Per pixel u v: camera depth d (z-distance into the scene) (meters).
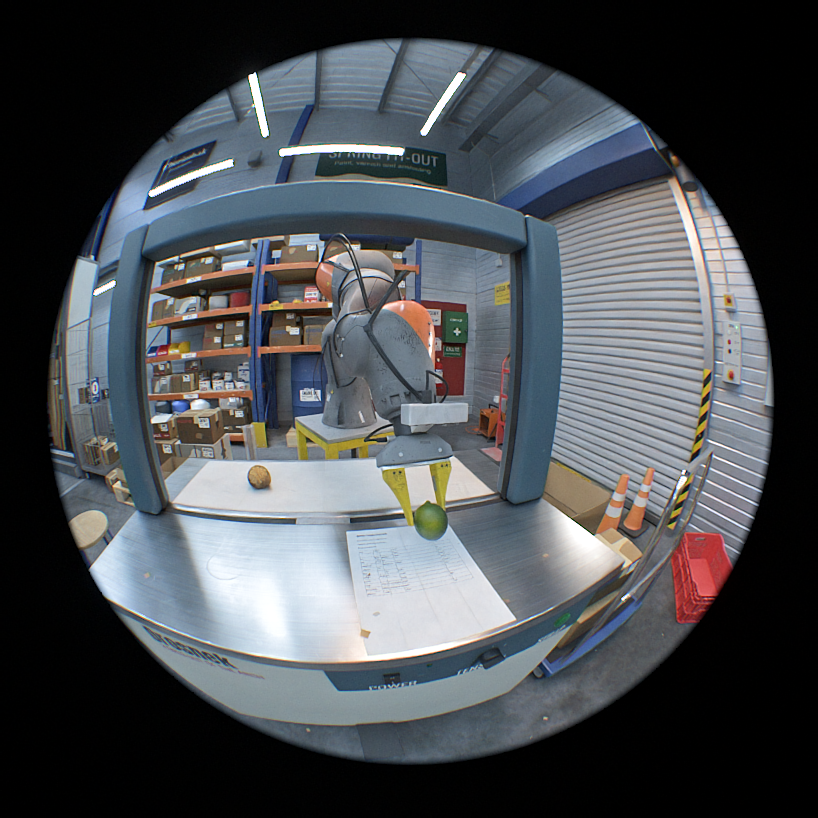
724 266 0.559
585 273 1.971
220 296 2.568
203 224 0.277
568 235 2.051
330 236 2.773
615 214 1.400
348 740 0.265
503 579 0.319
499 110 1.915
